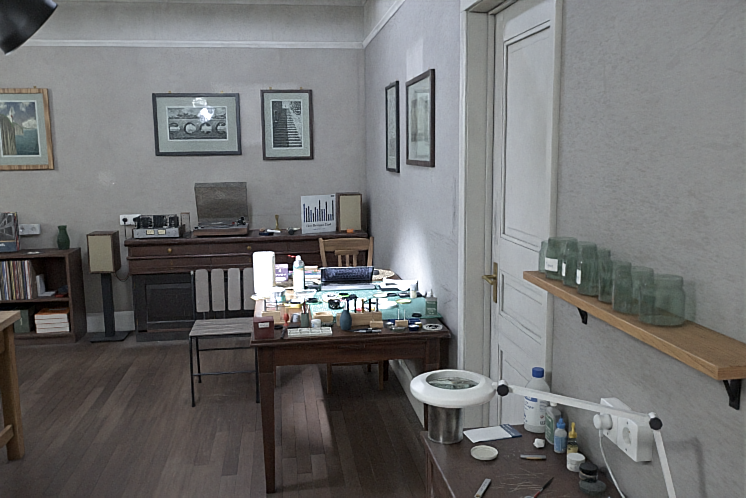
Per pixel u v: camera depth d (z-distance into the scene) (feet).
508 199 8.579
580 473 5.324
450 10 9.663
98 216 18.680
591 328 5.572
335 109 19.147
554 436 5.807
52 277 18.701
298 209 19.423
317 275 13.667
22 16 7.860
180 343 17.847
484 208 9.195
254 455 11.243
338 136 19.272
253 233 18.441
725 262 3.864
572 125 5.803
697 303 4.137
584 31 5.520
